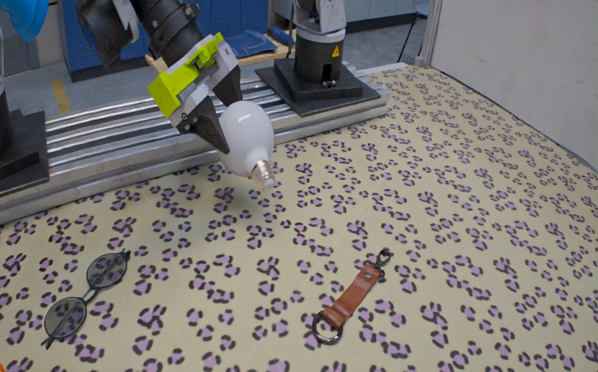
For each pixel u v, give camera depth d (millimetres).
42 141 560
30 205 513
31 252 472
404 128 791
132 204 555
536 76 826
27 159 507
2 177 487
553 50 778
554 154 775
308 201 594
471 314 464
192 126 481
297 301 456
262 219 555
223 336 415
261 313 440
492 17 895
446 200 626
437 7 999
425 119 829
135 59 3239
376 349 420
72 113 638
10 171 494
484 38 925
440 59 1043
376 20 4616
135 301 437
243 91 759
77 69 2955
